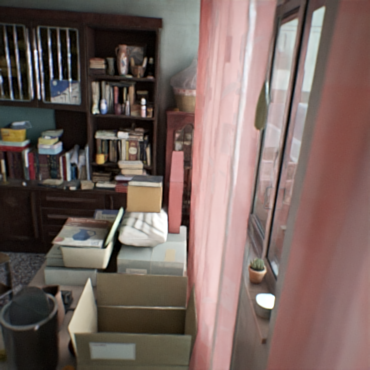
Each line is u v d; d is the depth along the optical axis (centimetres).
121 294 124.0
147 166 322.7
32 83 294.2
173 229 189.1
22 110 330.2
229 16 99.1
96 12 303.6
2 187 309.6
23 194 310.9
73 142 339.7
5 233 323.4
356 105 36.9
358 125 37.2
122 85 308.7
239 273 89.4
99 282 122.6
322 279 43.3
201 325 133.7
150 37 309.3
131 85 308.7
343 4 35.4
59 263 169.6
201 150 196.6
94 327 122.0
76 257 158.6
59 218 316.3
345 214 39.8
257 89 75.2
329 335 43.5
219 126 108.7
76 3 301.0
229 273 92.5
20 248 332.9
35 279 173.5
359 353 21.9
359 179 38.0
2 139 339.2
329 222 41.3
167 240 182.8
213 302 125.7
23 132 317.1
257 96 75.5
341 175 39.3
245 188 82.8
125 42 308.6
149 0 301.3
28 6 301.1
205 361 135.1
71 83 295.6
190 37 311.8
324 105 38.7
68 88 296.8
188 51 315.7
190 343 97.6
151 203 170.8
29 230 322.9
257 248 174.2
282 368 50.2
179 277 123.5
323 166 40.4
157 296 124.7
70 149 342.0
